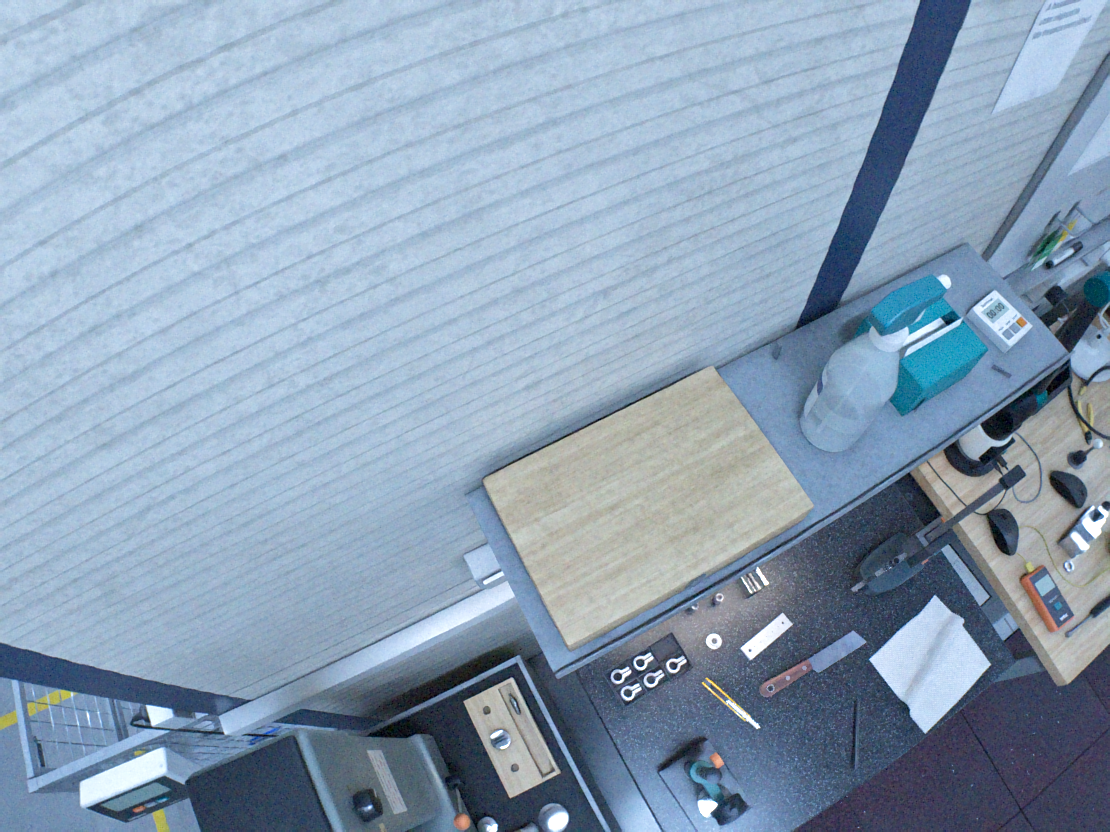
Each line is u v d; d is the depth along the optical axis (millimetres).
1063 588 1229
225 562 644
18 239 275
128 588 588
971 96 594
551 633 699
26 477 403
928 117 593
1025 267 1129
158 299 357
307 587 793
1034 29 538
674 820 1081
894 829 1729
